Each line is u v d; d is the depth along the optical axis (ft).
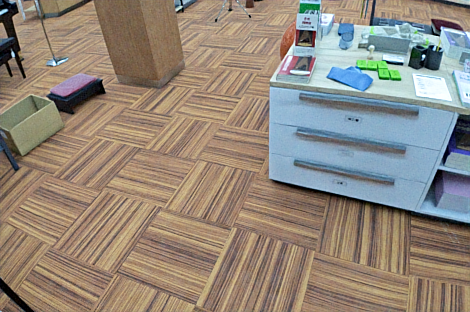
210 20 14.614
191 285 4.981
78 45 13.410
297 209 5.974
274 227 5.698
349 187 5.685
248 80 10.012
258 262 5.201
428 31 10.490
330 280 4.893
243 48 11.938
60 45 13.669
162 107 9.100
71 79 9.501
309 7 5.093
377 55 5.358
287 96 4.983
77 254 5.536
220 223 5.841
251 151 7.354
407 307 4.441
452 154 4.603
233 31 13.351
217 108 8.881
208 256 5.345
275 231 5.632
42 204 6.499
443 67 4.956
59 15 17.502
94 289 5.016
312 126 5.161
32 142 7.942
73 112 9.087
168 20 9.654
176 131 8.160
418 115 4.402
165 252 5.461
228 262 5.236
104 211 6.258
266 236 5.566
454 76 4.643
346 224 5.654
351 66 4.758
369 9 14.575
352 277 4.902
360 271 4.967
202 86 9.908
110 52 9.790
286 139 5.523
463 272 4.703
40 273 5.253
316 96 4.743
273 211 5.972
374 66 4.955
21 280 5.131
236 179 6.683
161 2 9.159
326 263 5.113
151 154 7.510
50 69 11.745
